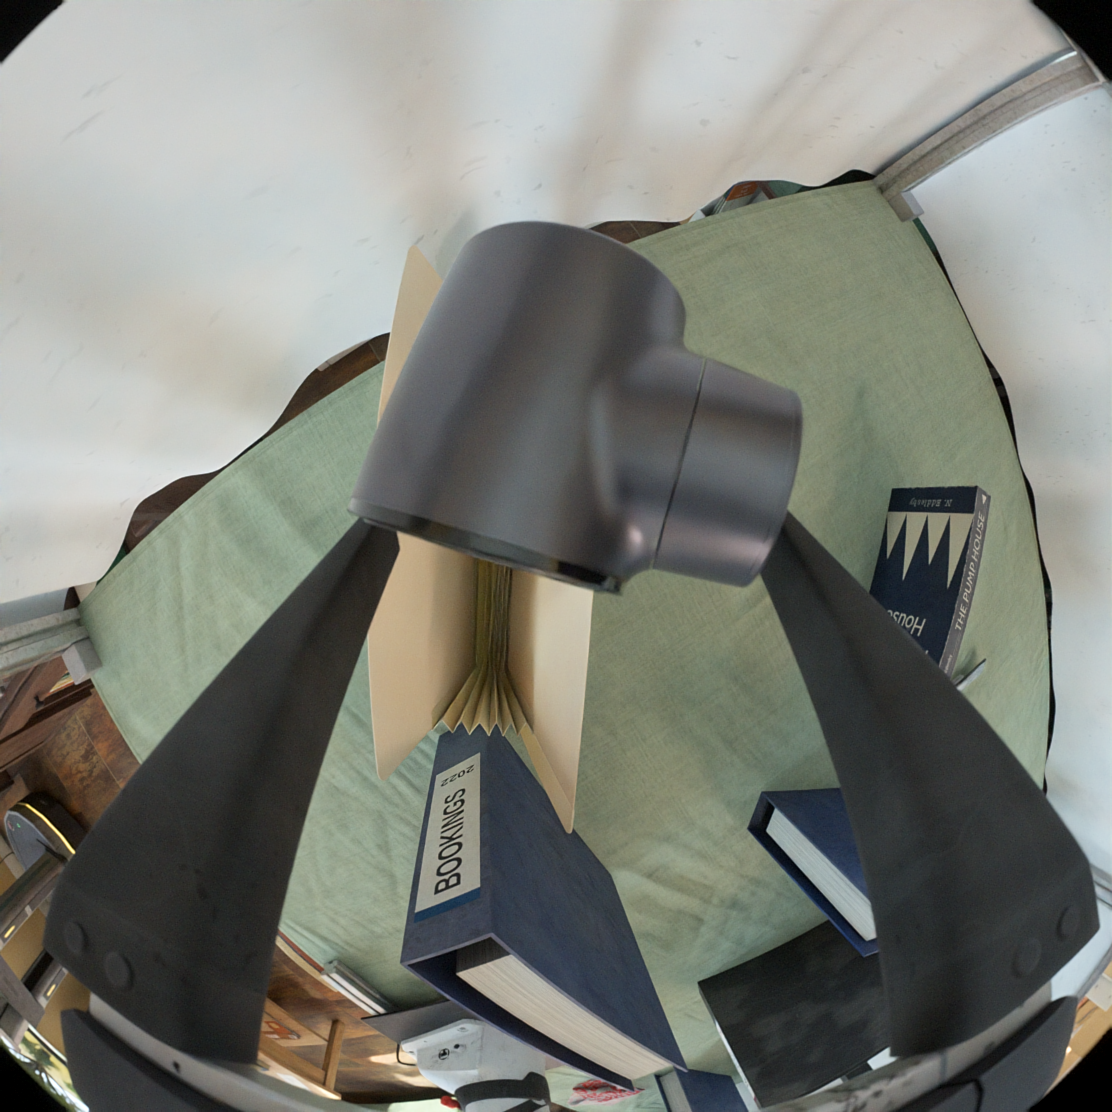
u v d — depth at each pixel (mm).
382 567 95
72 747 1125
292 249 239
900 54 168
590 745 494
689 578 492
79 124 55
